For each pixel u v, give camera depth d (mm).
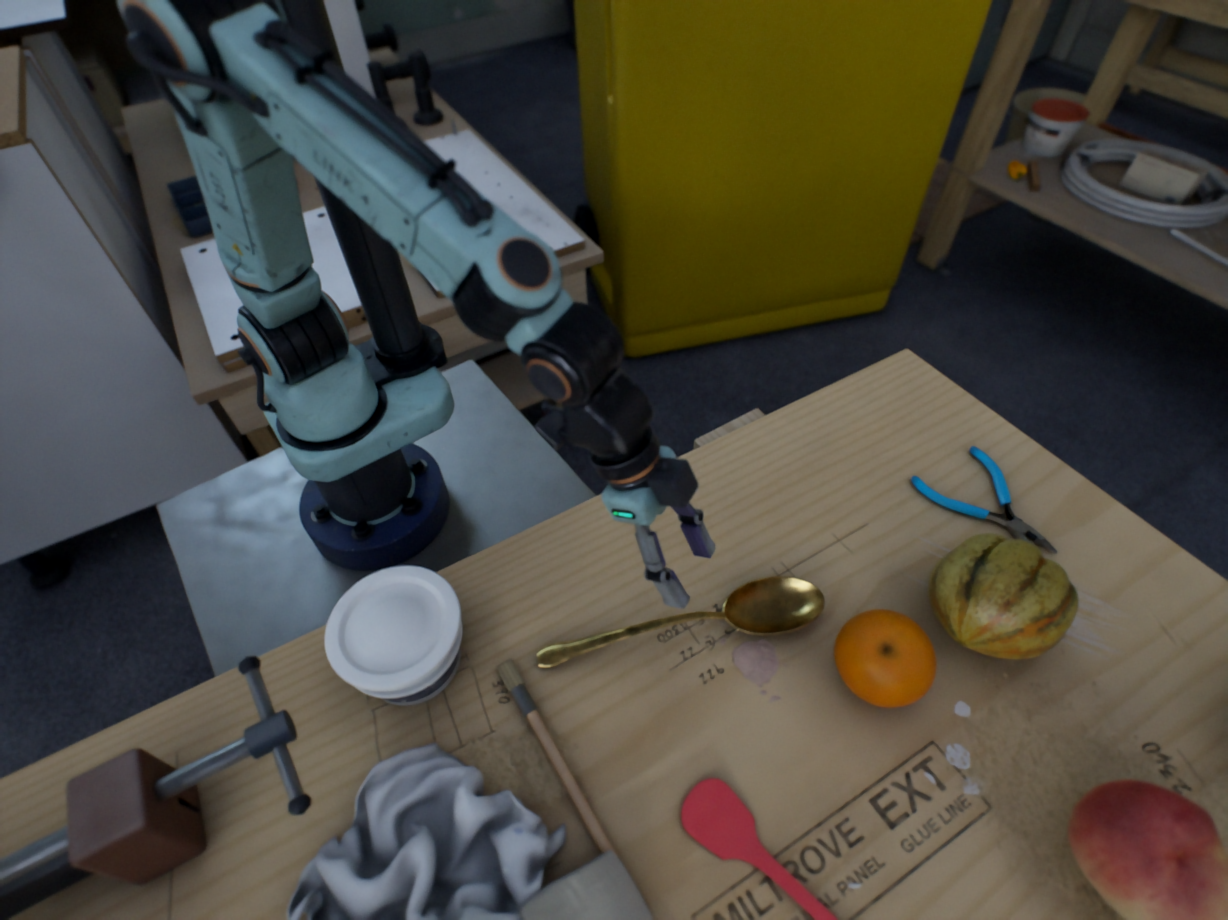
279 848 465
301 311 584
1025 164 1913
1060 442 1648
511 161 2706
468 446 912
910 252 2198
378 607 512
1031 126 1922
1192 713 504
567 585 593
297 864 458
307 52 354
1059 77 3056
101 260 1079
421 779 477
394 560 785
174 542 825
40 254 1033
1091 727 500
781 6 1317
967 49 1472
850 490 650
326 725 519
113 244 1214
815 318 1949
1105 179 1844
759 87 1422
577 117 2955
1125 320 1939
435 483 814
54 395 1179
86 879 456
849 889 438
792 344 1920
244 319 585
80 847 398
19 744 1253
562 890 417
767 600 571
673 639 556
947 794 473
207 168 445
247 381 1092
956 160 1910
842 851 453
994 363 1840
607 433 401
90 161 1299
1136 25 1865
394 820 452
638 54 1317
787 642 551
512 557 613
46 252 1035
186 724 523
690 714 516
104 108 2521
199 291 1182
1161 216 1664
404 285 688
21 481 1249
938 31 1427
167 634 1390
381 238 636
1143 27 1853
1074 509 627
